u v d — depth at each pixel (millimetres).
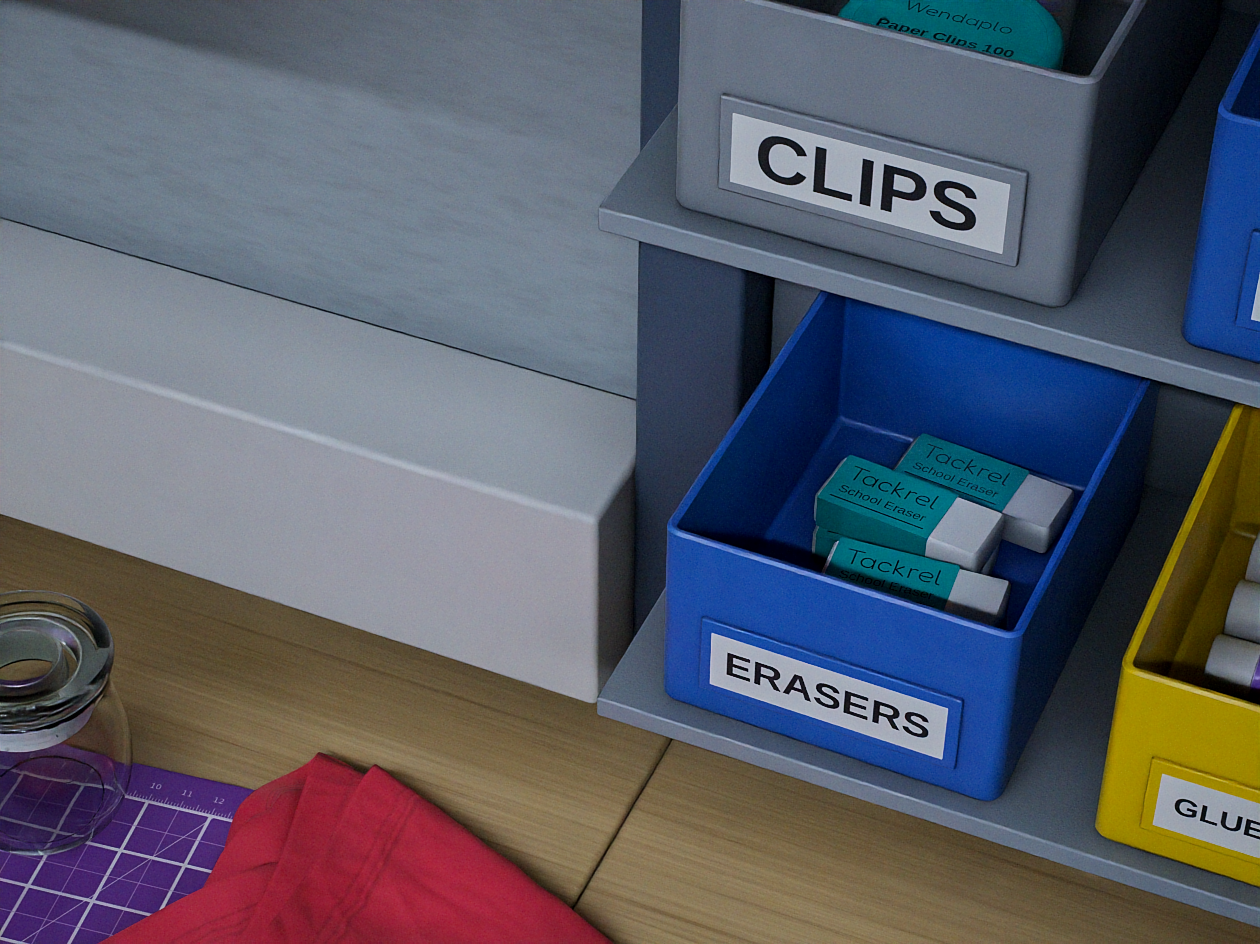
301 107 1096
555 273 1096
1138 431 945
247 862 1070
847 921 1077
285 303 1144
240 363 1116
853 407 1023
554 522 1061
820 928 1075
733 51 764
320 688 1163
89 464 1148
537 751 1139
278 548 1133
